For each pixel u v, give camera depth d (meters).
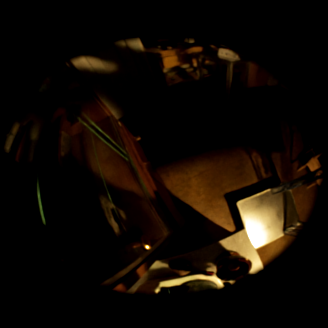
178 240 0.632
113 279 0.094
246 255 0.305
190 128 1.636
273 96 1.663
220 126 1.573
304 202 0.953
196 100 1.843
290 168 1.169
